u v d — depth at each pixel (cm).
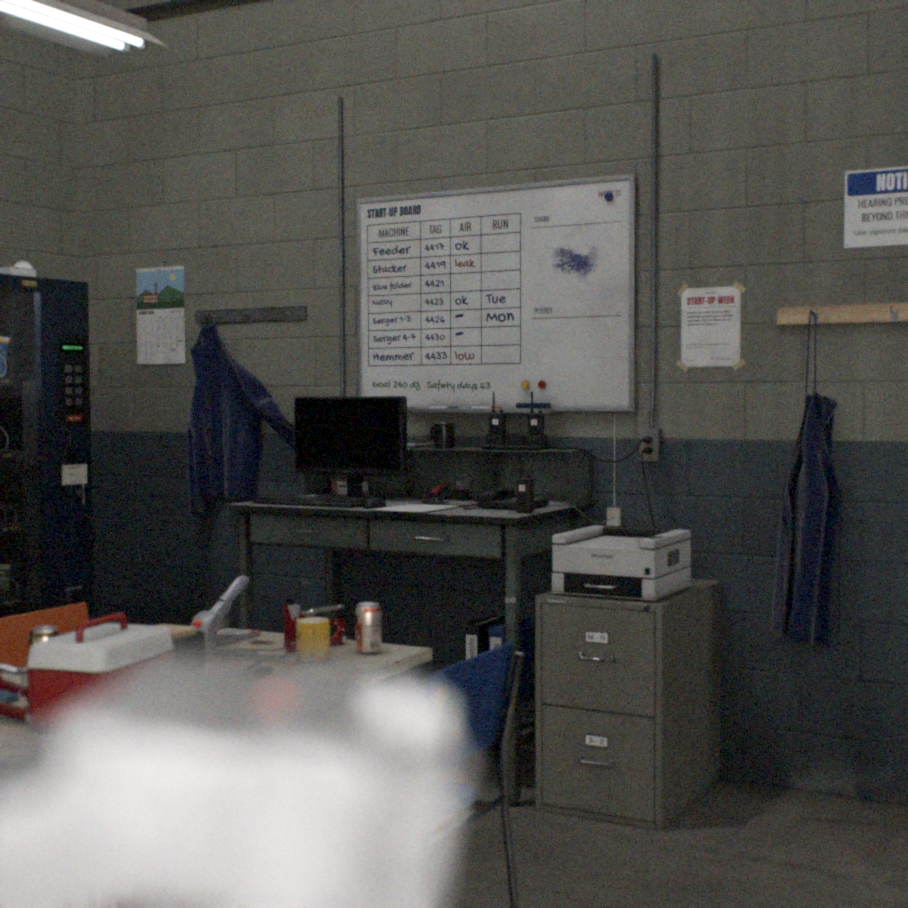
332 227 532.6
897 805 433.1
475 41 496.9
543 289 486.1
